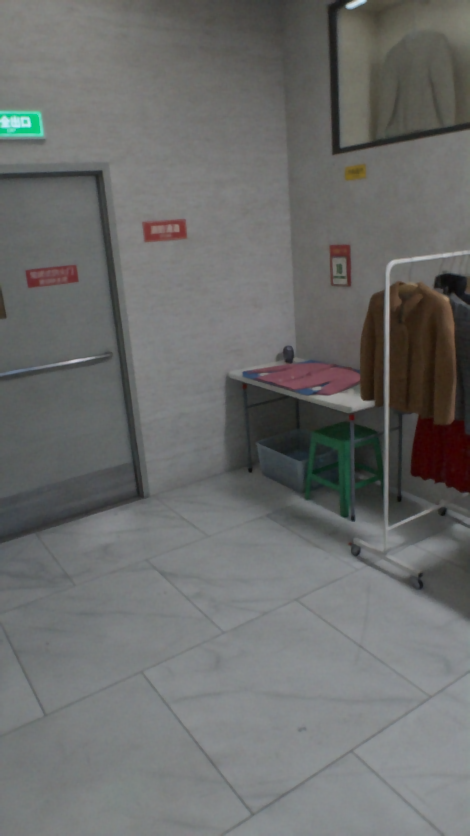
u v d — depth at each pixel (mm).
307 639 2610
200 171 3806
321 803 1863
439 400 2648
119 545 3520
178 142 3686
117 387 3888
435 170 3184
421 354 2715
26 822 1870
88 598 3027
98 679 2467
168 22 3487
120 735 2180
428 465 3313
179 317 3956
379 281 3694
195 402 4167
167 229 3771
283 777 1964
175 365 4019
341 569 3109
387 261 3604
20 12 3070
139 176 3603
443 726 2109
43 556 3460
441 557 3143
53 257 3492
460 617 2669
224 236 4001
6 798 1958
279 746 2084
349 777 1944
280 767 2001
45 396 3649
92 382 3790
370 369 2989
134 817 1864
